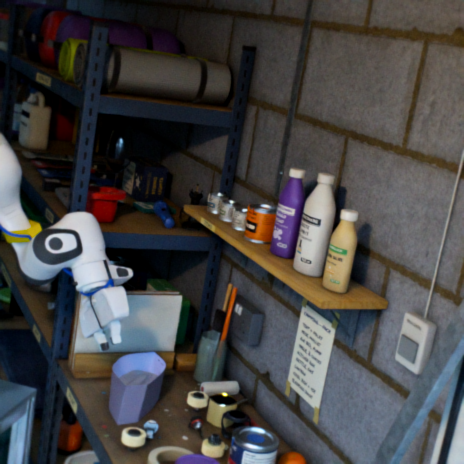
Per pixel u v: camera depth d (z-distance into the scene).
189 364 2.278
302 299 1.953
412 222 1.596
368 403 1.698
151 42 2.487
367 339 1.712
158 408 2.036
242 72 2.225
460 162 1.482
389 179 1.669
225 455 1.865
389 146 1.674
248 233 1.945
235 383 2.177
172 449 1.802
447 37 1.529
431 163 1.554
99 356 2.151
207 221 2.076
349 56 1.820
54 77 2.381
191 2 2.657
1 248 3.102
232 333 2.280
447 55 1.527
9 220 1.921
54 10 2.837
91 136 2.101
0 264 2.994
